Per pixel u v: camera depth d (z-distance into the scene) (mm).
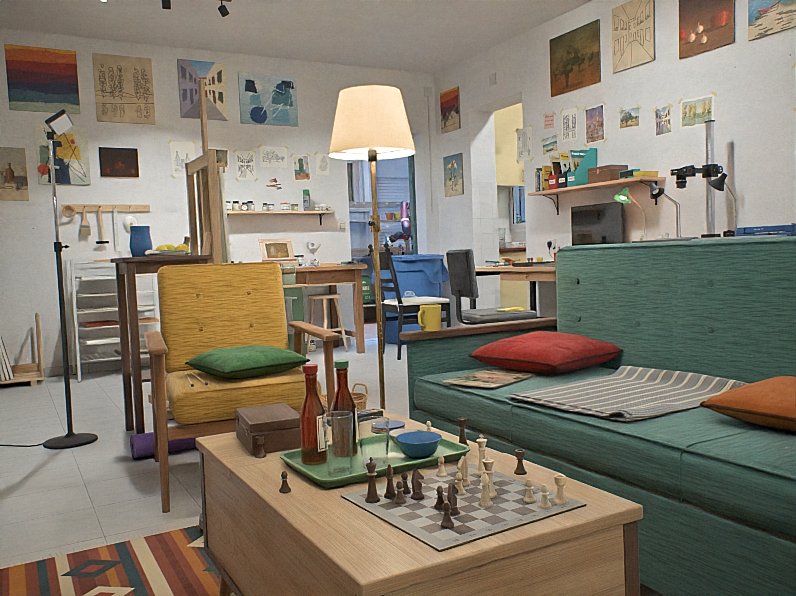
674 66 4870
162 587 1972
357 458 1605
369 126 2802
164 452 2557
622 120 5294
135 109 6087
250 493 1461
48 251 5823
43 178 5773
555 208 5987
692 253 2369
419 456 1566
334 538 1170
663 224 5027
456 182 7223
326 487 1422
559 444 1952
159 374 2550
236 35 5979
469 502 1300
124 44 6049
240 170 6549
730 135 4534
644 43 5056
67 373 3621
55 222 3577
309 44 6302
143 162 6147
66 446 3531
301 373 2860
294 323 3220
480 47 6606
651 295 2524
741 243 2215
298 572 1263
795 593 1394
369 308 9794
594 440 1835
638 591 1277
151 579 2024
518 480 1412
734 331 2247
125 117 6052
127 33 5838
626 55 5203
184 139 6304
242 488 1511
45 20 5478
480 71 6785
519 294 7381
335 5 5355
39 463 3286
